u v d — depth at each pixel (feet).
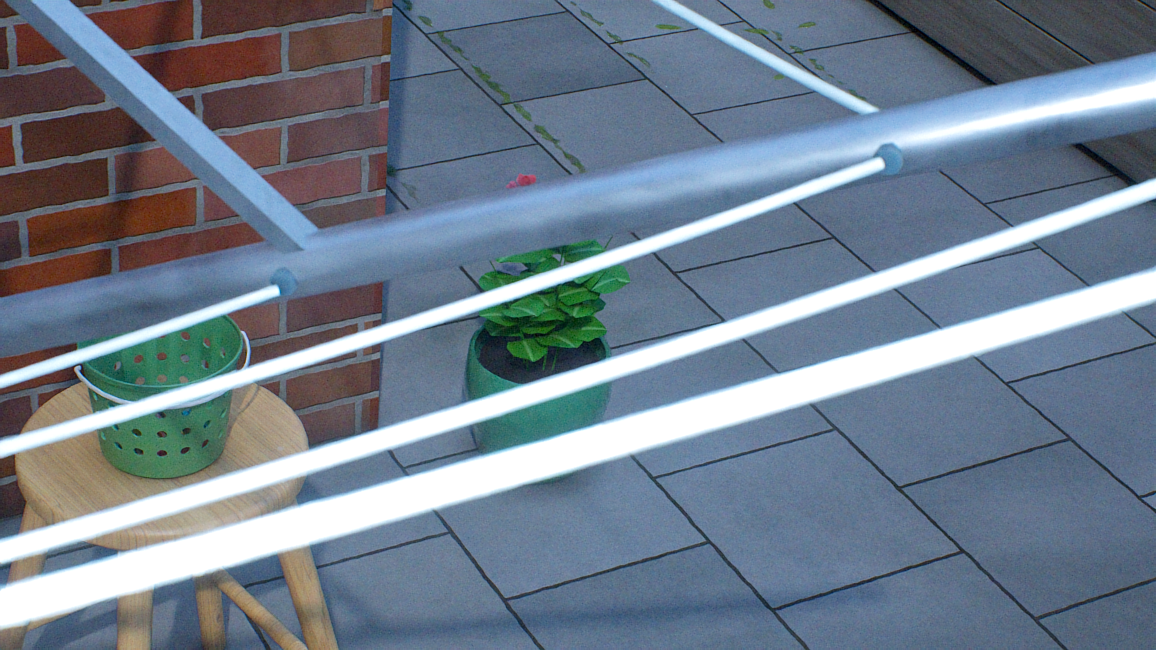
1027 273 11.811
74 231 8.894
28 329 2.741
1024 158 12.901
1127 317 11.515
